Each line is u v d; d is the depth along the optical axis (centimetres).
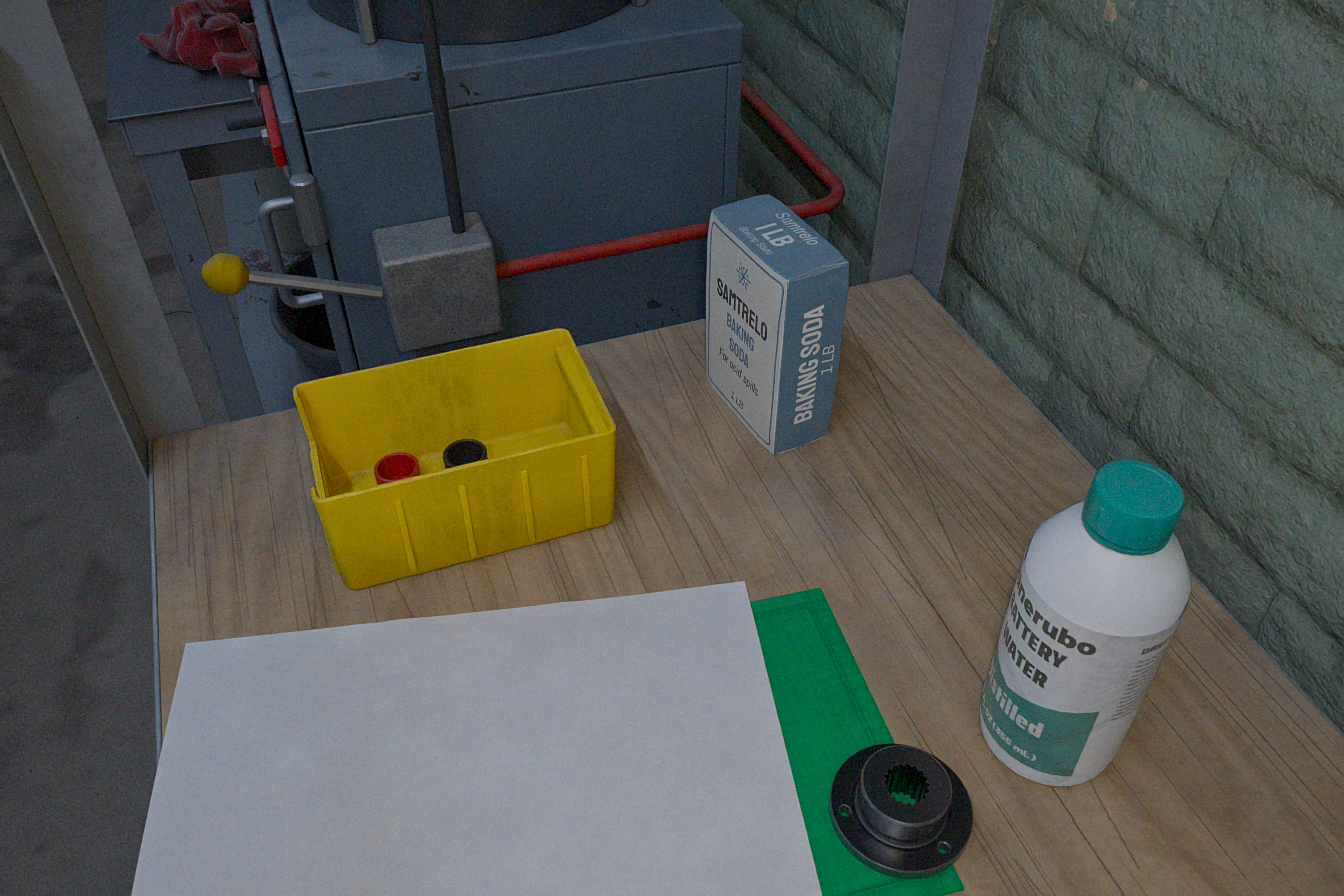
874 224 95.8
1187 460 65.8
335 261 82.3
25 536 203.7
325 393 63.6
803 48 101.2
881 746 53.1
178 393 69.7
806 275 61.1
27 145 57.5
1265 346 58.3
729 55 82.7
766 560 63.0
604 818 51.1
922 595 61.1
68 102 56.9
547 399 69.3
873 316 80.1
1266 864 49.7
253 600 60.9
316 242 79.4
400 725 54.6
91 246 62.0
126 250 62.8
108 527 205.3
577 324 93.6
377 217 81.2
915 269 84.1
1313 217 53.9
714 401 73.2
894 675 57.2
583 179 85.0
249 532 64.7
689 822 50.9
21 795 165.4
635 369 75.7
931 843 49.6
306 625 59.6
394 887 48.6
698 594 60.9
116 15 156.9
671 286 94.5
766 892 48.5
